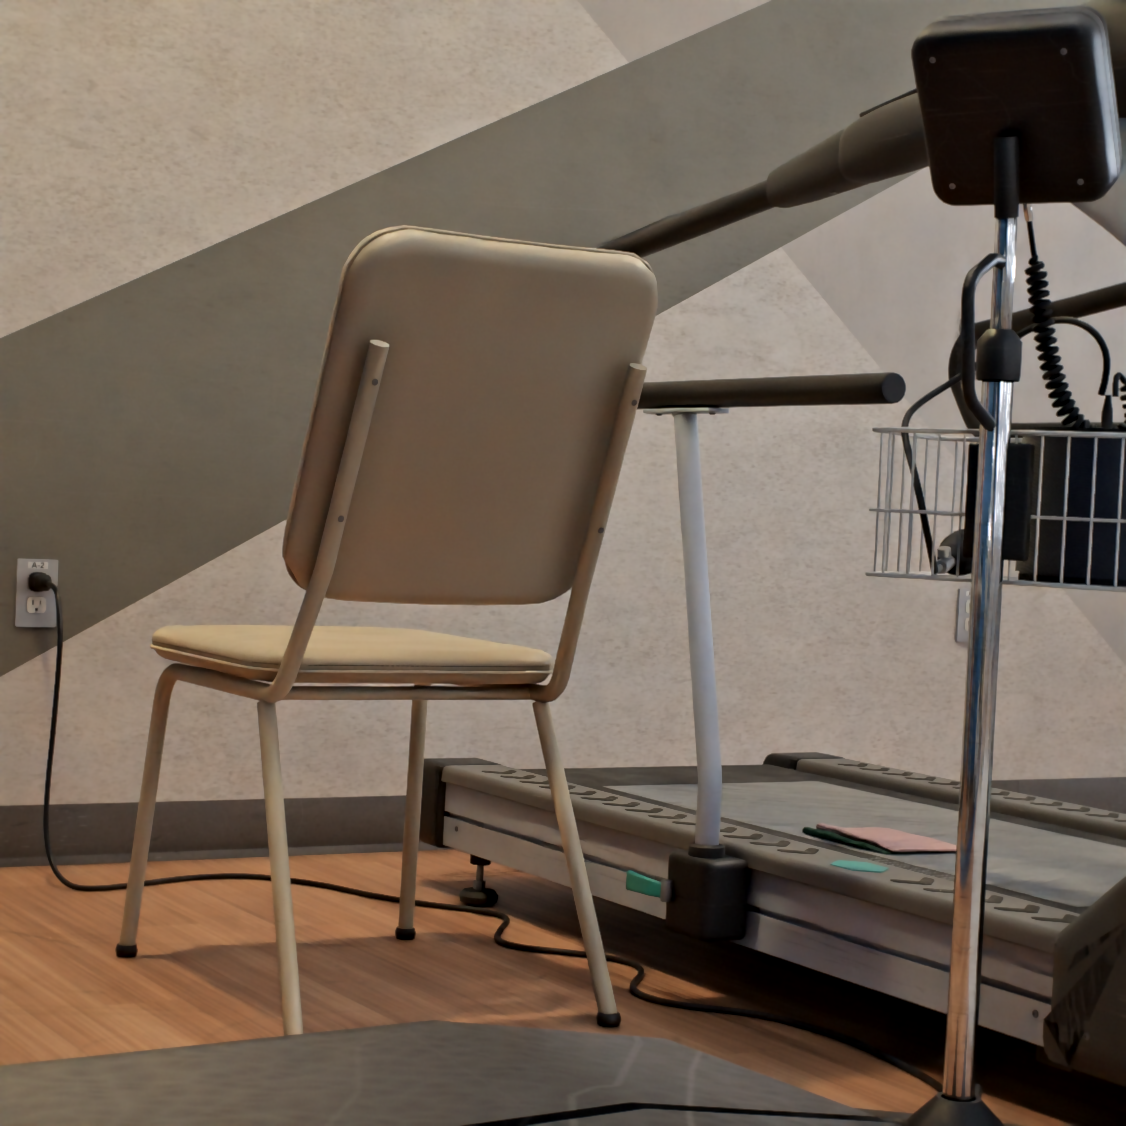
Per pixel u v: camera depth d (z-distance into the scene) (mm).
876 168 2660
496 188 4161
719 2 4396
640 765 4386
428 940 3293
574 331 2672
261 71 3913
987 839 1996
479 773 3572
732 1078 115
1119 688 5035
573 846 2866
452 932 3363
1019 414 4844
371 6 4014
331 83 3982
